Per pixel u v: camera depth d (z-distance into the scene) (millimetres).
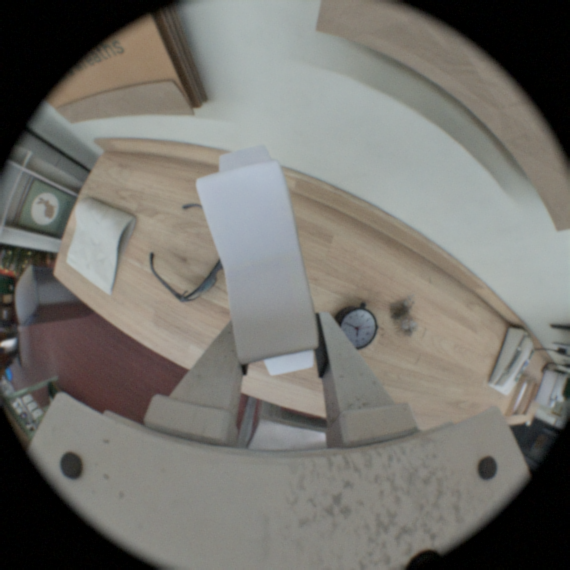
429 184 173
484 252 215
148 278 299
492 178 106
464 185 140
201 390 56
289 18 50
